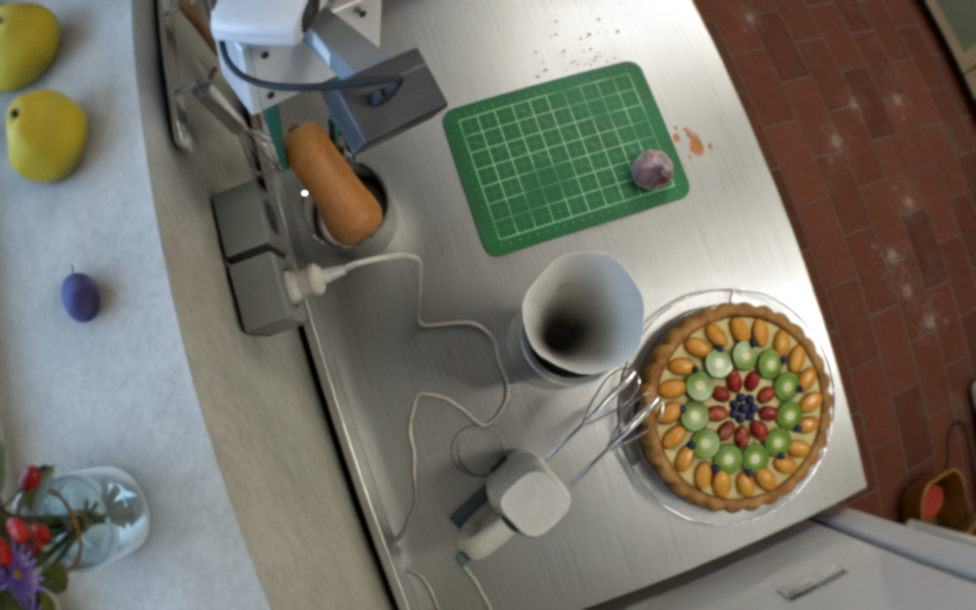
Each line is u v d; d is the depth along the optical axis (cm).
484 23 91.1
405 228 88.2
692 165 89.2
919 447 170.3
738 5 182.7
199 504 44.6
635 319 62.2
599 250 88.0
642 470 85.4
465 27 91.0
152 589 43.9
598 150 89.0
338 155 62.4
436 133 89.4
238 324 60.2
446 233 88.1
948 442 170.4
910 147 179.0
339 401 81.1
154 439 45.0
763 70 180.6
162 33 53.7
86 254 46.3
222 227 60.4
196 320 49.7
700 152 89.3
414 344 86.8
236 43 42.8
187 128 55.4
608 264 61.6
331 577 60.9
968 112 180.9
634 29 91.1
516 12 91.3
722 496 79.3
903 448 170.3
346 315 87.1
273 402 63.6
